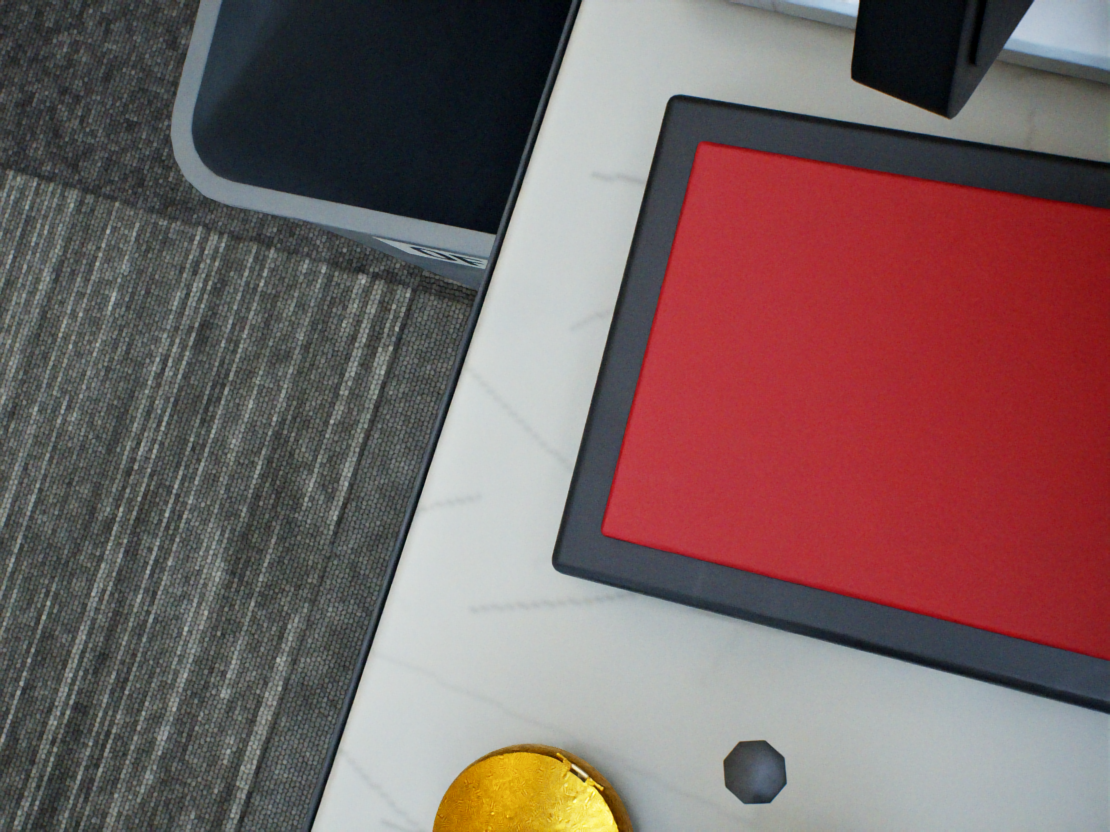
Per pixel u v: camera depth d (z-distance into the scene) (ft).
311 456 4.360
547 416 1.110
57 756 4.455
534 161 1.131
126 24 4.623
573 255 1.116
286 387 4.397
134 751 4.401
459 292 4.302
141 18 4.614
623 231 1.109
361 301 4.368
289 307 4.418
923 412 1.008
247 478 4.399
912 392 1.011
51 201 4.627
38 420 4.570
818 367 1.027
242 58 3.151
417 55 3.658
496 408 1.119
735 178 1.051
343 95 3.451
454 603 1.113
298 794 4.275
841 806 1.038
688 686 1.068
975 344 1.005
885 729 1.036
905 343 1.015
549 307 1.117
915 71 0.265
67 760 4.446
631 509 1.047
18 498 4.561
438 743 1.106
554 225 1.122
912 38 0.261
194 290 4.492
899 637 1.003
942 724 1.027
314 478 4.351
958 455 1.001
